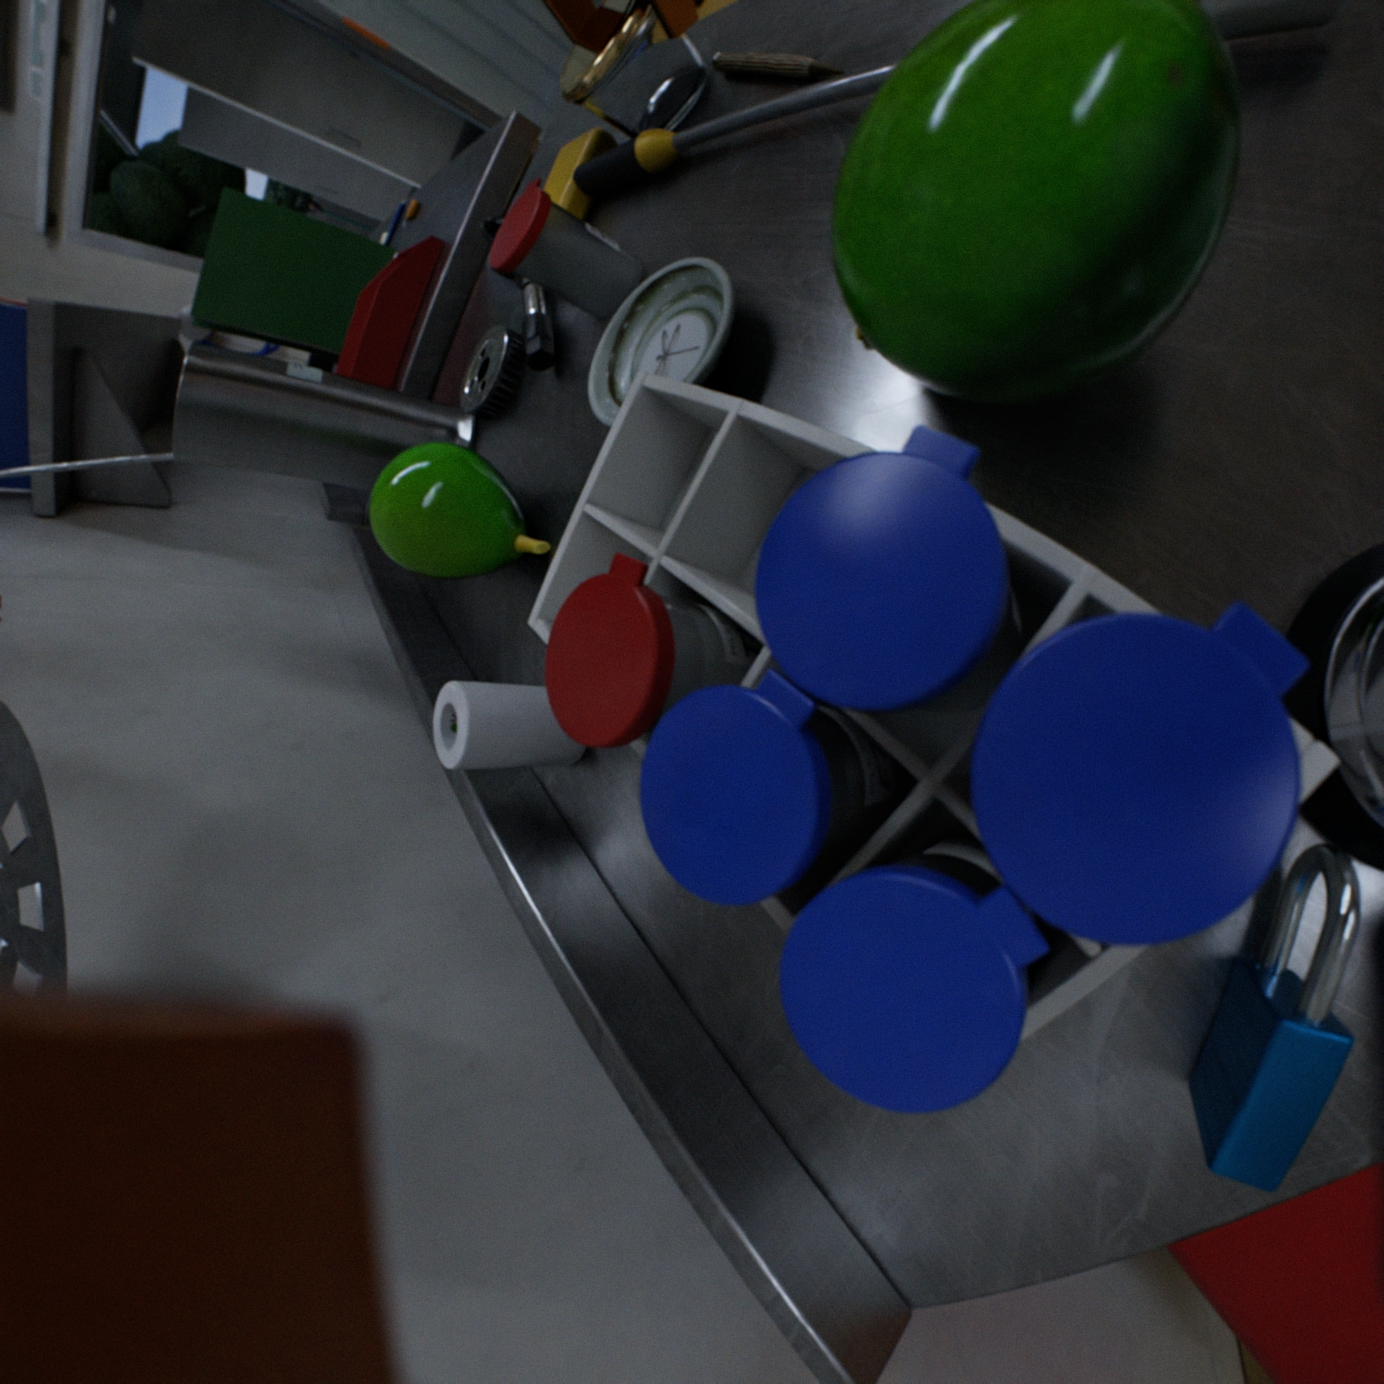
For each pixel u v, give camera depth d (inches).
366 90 62.38
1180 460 3.27
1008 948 2.79
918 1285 5.58
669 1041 8.45
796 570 3.82
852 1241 6.39
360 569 18.81
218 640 15.04
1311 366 2.10
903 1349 6.89
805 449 5.32
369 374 19.61
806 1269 5.81
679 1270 7.44
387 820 13.13
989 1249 4.88
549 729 10.22
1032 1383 6.44
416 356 18.73
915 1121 5.99
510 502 11.39
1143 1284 9.26
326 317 22.99
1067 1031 4.58
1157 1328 7.97
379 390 13.07
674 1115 7.34
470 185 14.85
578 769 11.43
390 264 20.09
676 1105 7.50
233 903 9.21
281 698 14.56
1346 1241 4.51
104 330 14.95
